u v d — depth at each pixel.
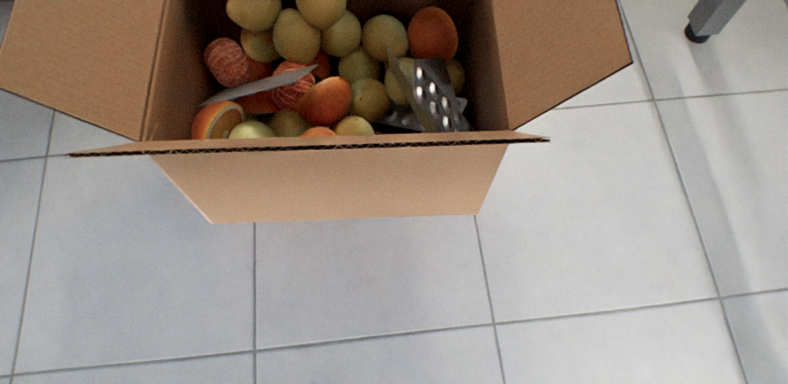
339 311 0.667
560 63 0.479
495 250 0.700
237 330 0.657
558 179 0.741
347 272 0.686
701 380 0.639
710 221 0.719
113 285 0.676
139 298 0.670
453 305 0.671
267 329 0.658
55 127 0.764
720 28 0.802
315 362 0.643
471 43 0.709
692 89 0.801
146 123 0.518
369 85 0.699
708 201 0.730
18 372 0.633
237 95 0.634
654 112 0.784
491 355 0.649
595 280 0.686
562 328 0.662
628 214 0.722
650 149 0.760
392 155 0.542
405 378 0.637
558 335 0.659
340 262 0.691
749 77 0.811
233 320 0.661
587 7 0.466
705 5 0.780
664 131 0.772
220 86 0.758
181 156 0.526
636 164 0.751
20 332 0.651
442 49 0.691
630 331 0.662
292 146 0.400
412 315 0.666
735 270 0.693
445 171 0.584
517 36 0.533
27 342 0.647
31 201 0.719
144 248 0.696
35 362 0.638
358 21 0.697
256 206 0.657
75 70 0.468
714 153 0.759
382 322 0.662
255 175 0.573
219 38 0.682
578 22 0.471
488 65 0.602
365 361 0.644
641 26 0.846
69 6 0.477
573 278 0.687
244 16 0.629
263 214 0.683
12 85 0.420
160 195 0.725
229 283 0.679
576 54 0.466
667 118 0.781
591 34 0.457
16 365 0.636
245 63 0.679
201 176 0.570
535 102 0.495
